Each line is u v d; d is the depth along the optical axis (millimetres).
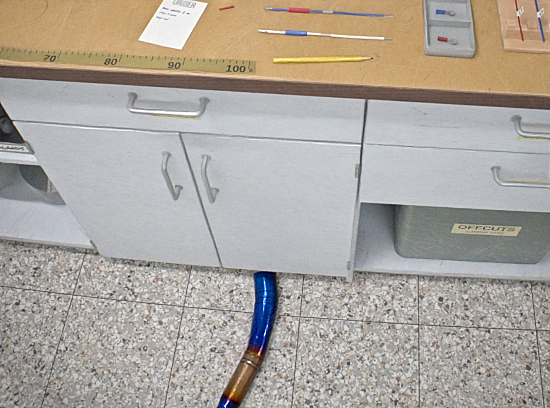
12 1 1021
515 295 1578
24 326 1518
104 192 1278
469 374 1455
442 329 1525
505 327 1526
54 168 1218
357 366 1470
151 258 1534
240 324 1533
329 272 1511
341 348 1497
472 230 1380
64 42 961
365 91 917
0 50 949
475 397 1421
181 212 1320
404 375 1456
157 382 1441
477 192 1165
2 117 1335
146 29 976
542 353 1483
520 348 1492
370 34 971
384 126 1021
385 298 1577
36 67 931
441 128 1014
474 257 1507
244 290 1589
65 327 1520
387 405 1413
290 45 956
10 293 1571
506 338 1508
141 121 1063
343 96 930
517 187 1141
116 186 1253
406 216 1356
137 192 1266
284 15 997
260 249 1435
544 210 1202
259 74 920
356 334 1519
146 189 1252
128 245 1483
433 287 1594
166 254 1505
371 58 935
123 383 1438
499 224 1349
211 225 1357
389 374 1458
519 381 1442
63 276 1605
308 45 956
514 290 1586
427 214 1332
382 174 1138
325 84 912
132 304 1562
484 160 1079
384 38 960
